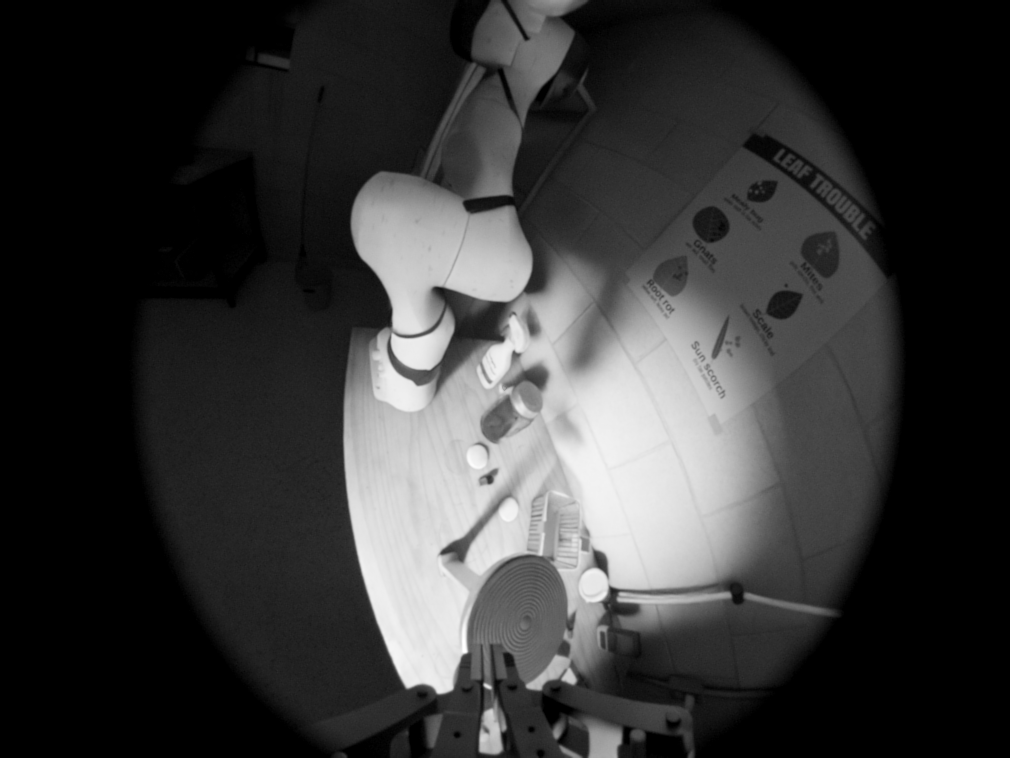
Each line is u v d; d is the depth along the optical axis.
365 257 0.145
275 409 0.554
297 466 0.542
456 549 0.284
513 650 0.075
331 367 0.903
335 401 0.841
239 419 0.371
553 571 0.135
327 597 0.333
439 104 0.669
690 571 0.231
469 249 0.179
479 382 0.556
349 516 0.616
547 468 0.536
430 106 0.659
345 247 1.154
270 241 0.655
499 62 0.102
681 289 0.315
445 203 0.148
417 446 0.354
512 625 0.089
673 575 0.260
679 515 0.291
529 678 0.061
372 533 0.215
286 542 0.337
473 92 0.128
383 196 0.113
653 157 0.301
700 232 0.259
